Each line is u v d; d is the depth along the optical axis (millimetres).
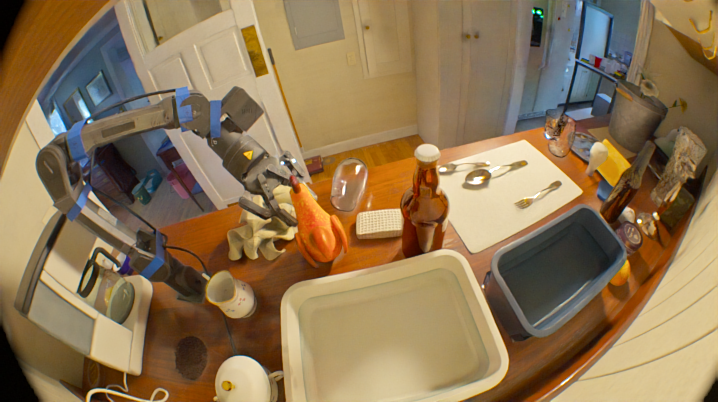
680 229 238
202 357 295
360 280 333
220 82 1095
